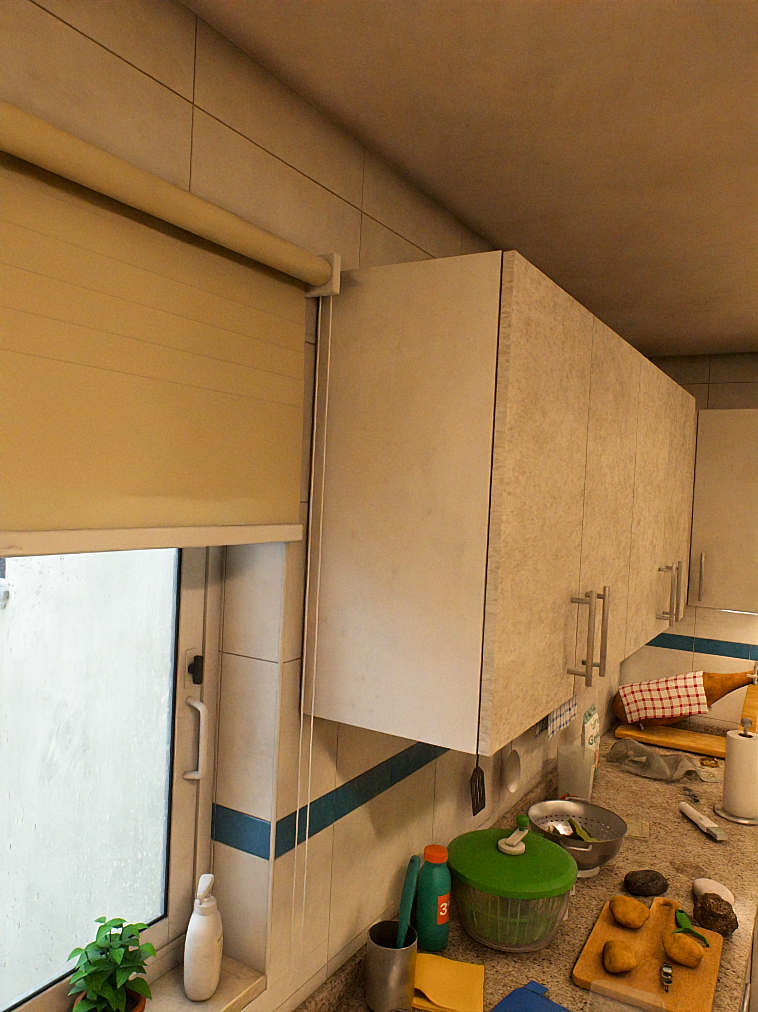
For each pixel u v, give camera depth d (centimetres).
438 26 95.5
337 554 117.8
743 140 121.5
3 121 68.3
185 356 94.1
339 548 117.6
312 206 117.7
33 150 71.6
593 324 137.4
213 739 123.5
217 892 123.5
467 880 151.3
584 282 205.6
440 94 111.8
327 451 118.8
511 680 110.6
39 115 77.5
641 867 189.4
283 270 106.3
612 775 251.7
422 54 101.7
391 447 112.9
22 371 75.3
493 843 162.7
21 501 76.0
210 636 121.6
